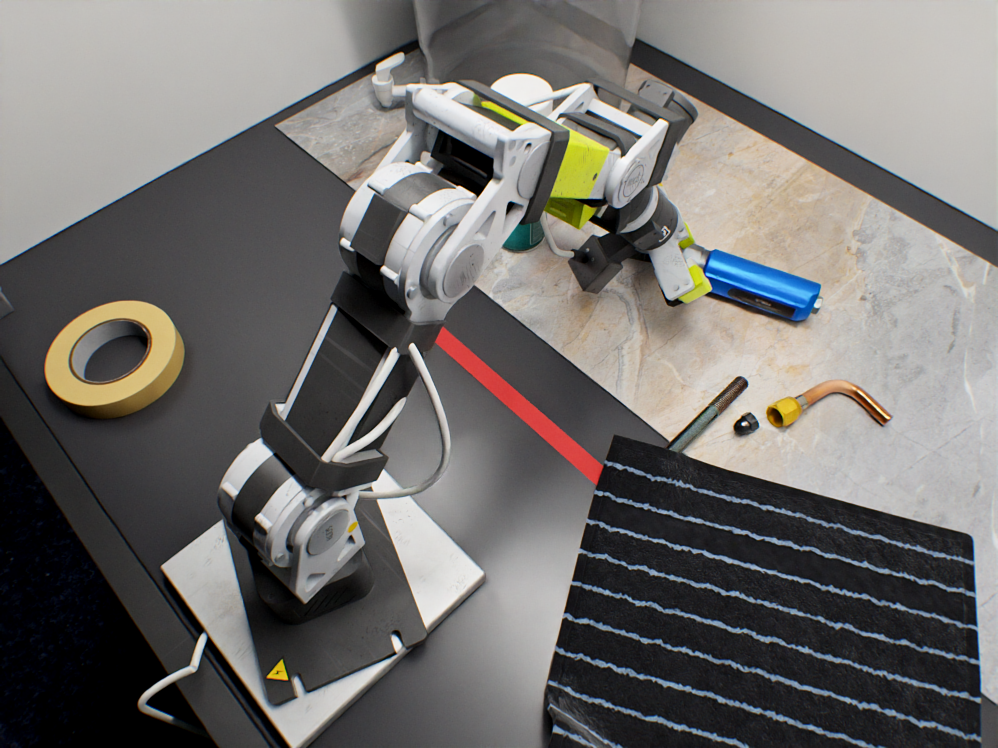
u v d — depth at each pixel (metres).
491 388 0.721
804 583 0.604
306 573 0.494
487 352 0.746
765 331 0.751
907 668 0.564
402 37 1.041
